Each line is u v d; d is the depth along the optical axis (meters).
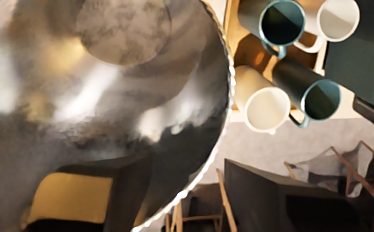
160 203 0.128
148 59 0.320
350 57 0.329
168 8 0.306
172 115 0.188
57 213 0.067
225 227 1.494
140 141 0.182
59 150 0.172
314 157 1.579
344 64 0.338
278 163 1.518
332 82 0.285
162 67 0.277
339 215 0.068
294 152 1.535
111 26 0.304
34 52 0.214
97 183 0.070
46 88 0.211
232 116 0.364
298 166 1.559
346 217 0.068
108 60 0.309
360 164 1.683
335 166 1.632
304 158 1.561
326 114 0.296
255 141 1.455
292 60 0.359
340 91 0.290
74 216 0.066
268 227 0.077
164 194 0.132
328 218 0.067
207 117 0.146
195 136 0.148
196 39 0.189
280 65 0.353
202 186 1.414
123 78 0.285
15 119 0.170
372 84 0.292
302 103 0.279
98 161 0.086
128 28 0.309
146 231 1.372
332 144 1.598
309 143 1.553
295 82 0.303
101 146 0.183
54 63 0.237
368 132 1.658
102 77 0.278
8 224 0.122
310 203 0.069
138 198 0.099
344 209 0.069
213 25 0.120
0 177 0.138
